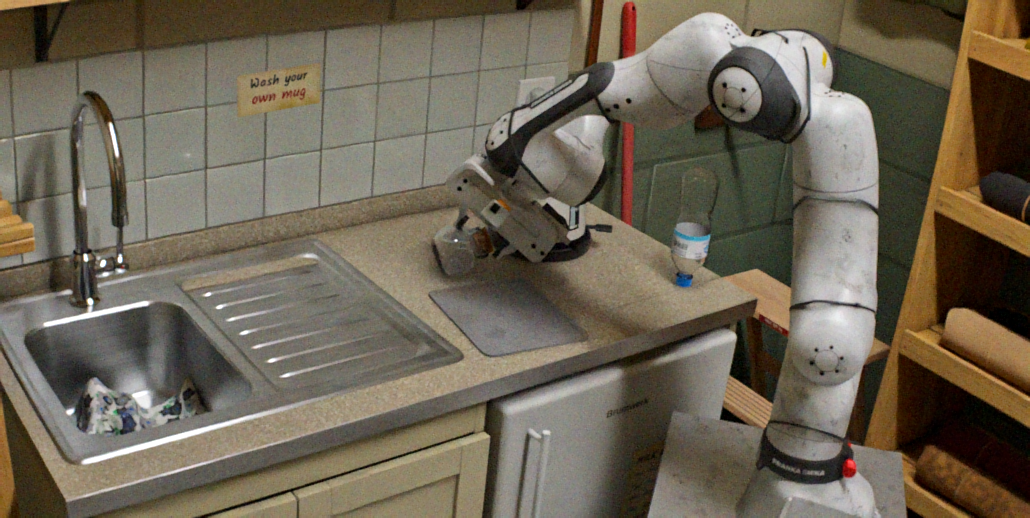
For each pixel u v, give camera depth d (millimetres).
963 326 2180
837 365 1407
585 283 1955
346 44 1930
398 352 1704
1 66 1599
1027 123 2265
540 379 1711
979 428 2558
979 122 2131
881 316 2784
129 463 1386
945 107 2518
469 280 1928
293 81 1897
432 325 1779
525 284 1924
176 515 1452
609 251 2080
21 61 1615
